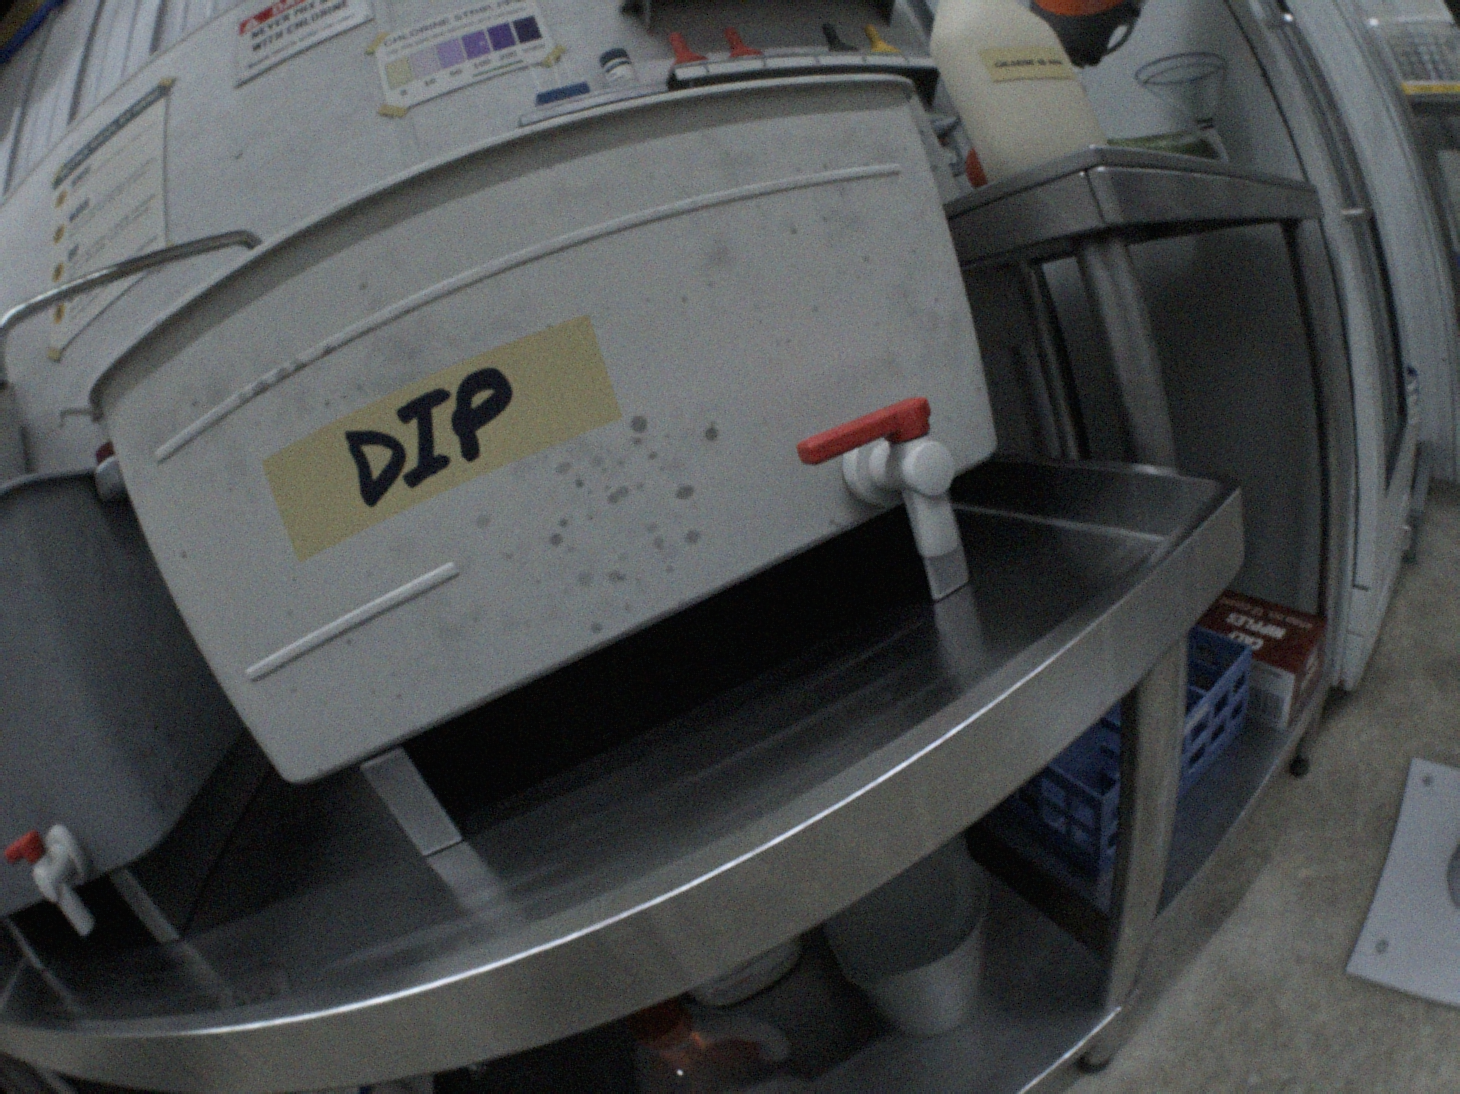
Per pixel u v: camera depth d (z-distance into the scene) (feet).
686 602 0.897
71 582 0.579
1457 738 1.399
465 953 0.442
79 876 0.468
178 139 1.439
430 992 0.405
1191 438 2.750
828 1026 1.671
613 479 0.818
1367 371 1.525
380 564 0.719
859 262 0.881
